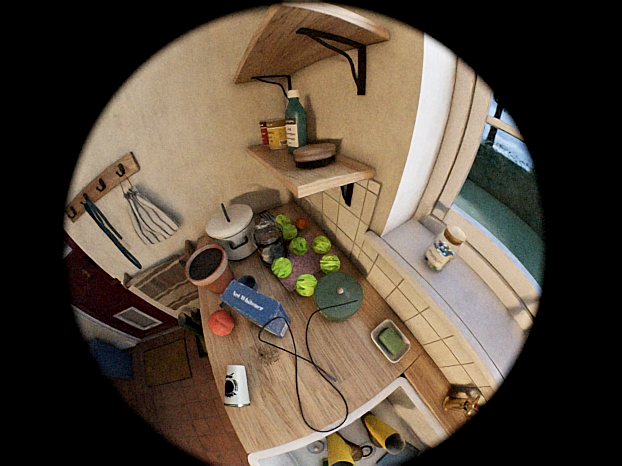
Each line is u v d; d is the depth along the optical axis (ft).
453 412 0.501
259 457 0.496
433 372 0.882
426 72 0.356
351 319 1.419
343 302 1.337
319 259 1.955
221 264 1.406
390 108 0.662
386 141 0.830
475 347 0.520
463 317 0.692
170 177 1.564
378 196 1.127
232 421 0.726
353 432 0.993
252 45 0.446
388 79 0.537
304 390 0.979
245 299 1.028
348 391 0.942
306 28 0.320
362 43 0.431
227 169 1.972
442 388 0.734
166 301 2.472
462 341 0.606
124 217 1.389
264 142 1.723
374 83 0.628
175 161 1.478
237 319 1.461
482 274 0.840
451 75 0.377
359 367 1.084
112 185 1.012
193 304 3.402
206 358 3.228
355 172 0.962
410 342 1.157
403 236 1.281
